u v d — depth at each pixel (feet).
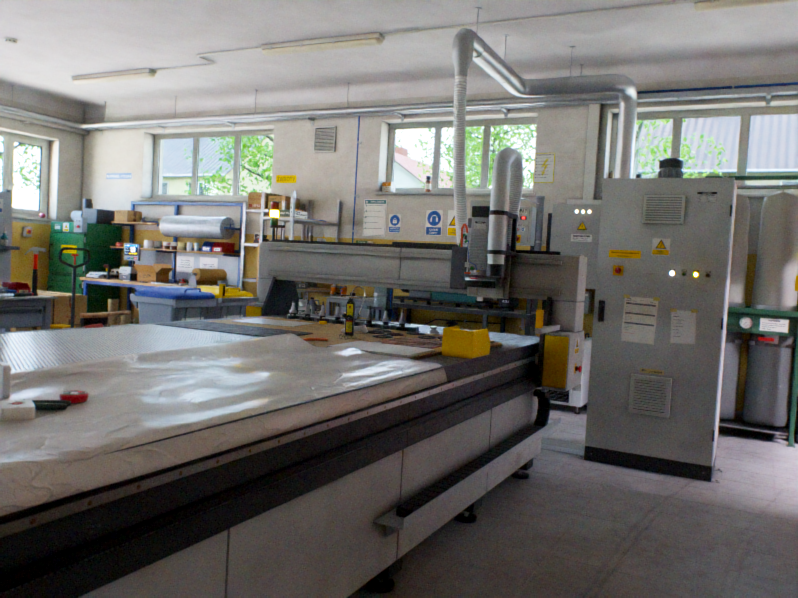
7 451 4.361
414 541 9.276
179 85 27.619
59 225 31.039
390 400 8.221
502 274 12.923
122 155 31.923
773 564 10.384
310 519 7.016
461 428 10.487
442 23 18.850
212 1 18.187
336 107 26.692
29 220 30.937
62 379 6.682
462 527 11.151
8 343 8.858
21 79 28.135
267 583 6.453
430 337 12.708
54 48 23.402
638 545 10.820
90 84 28.319
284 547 6.652
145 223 29.637
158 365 7.815
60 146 32.022
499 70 18.734
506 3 17.175
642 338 14.947
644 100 21.384
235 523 5.910
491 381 11.380
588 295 22.134
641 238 14.927
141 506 4.977
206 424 5.463
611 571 9.812
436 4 17.504
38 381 6.485
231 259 28.968
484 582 9.241
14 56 24.702
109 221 31.322
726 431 19.464
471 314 24.324
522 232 20.907
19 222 30.531
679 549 10.755
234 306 21.031
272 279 16.282
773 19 17.222
